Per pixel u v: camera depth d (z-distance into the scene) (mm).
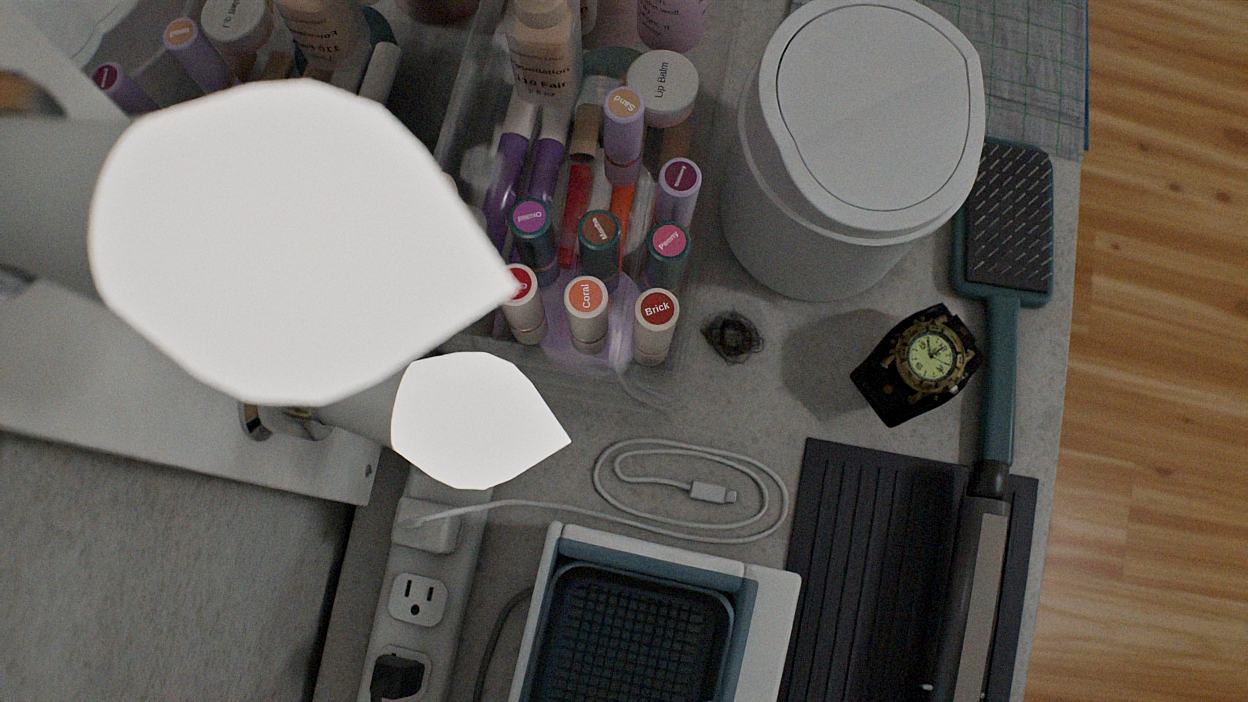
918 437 590
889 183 469
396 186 128
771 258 560
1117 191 1448
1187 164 1462
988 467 540
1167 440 1358
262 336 122
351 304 124
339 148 123
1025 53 645
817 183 461
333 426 350
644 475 583
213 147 119
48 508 263
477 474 320
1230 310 1407
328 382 133
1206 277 1418
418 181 132
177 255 118
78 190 127
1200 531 1328
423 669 514
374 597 564
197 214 117
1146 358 1387
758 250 565
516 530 575
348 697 550
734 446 588
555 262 444
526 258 423
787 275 569
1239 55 1513
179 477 351
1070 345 1389
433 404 315
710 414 592
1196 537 1325
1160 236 1432
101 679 310
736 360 600
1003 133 636
